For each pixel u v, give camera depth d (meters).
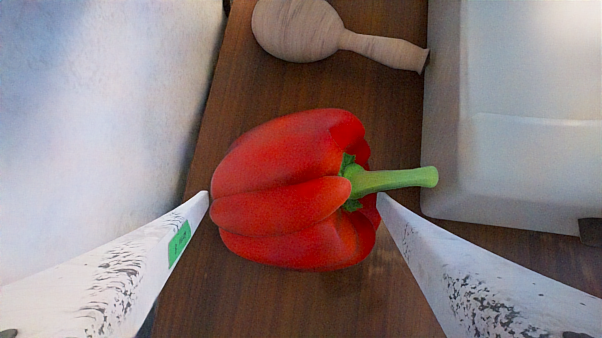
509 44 0.155
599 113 0.142
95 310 0.073
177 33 0.234
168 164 0.246
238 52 0.257
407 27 0.252
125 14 0.177
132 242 0.106
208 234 0.219
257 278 0.209
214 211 0.165
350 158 0.176
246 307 0.204
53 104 0.140
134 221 0.211
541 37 0.155
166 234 0.115
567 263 0.197
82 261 0.093
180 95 0.251
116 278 0.085
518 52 0.154
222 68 0.254
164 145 0.237
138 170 0.209
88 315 0.071
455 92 0.160
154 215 0.235
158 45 0.213
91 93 0.160
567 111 0.144
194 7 0.254
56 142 0.144
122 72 0.181
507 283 0.083
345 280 0.204
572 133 0.139
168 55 0.226
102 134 0.172
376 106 0.235
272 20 0.212
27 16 0.129
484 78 0.151
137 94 0.198
